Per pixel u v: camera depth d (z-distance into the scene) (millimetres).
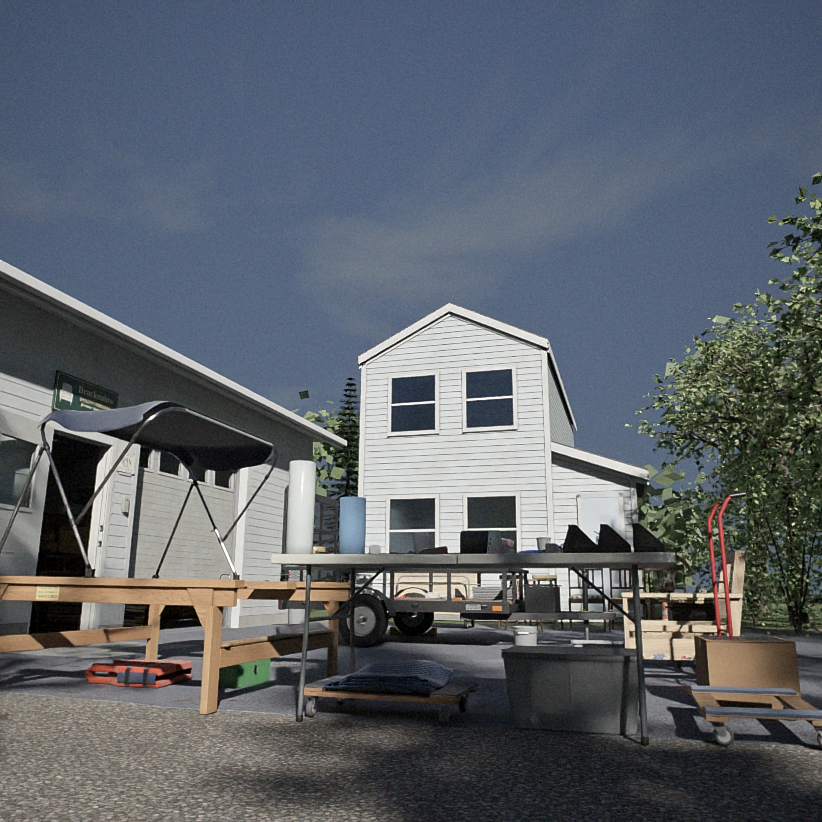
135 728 2931
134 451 7858
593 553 2895
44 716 3137
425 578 10584
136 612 9088
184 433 4668
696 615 5333
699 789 2111
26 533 6202
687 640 4531
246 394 9297
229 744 2675
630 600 9580
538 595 7192
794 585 8964
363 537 3272
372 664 3537
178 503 8893
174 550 8749
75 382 7020
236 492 10202
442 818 1847
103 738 2727
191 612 12097
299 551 3323
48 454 3938
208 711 3278
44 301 6181
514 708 3039
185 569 8944
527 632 6359
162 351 7611
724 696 3434
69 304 6323
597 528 12553
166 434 4712
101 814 1827
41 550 8854
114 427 3951
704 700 3053
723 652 3482
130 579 3550
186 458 5385
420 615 8711
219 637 3410
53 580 3688
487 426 13189
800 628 8686
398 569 7190
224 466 5210
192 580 3445
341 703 3577
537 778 2242
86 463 13667
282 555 3298
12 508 6016
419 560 3100
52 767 2278
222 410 9689
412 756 2527
